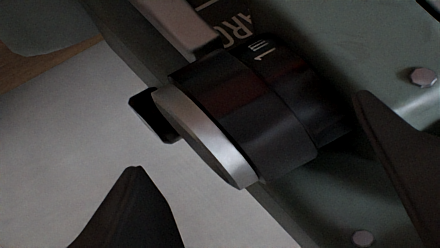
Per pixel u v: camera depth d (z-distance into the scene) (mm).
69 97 577
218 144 284
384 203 329
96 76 579
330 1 285
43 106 577
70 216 556
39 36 419
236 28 353
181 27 322
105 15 367
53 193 561
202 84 288
